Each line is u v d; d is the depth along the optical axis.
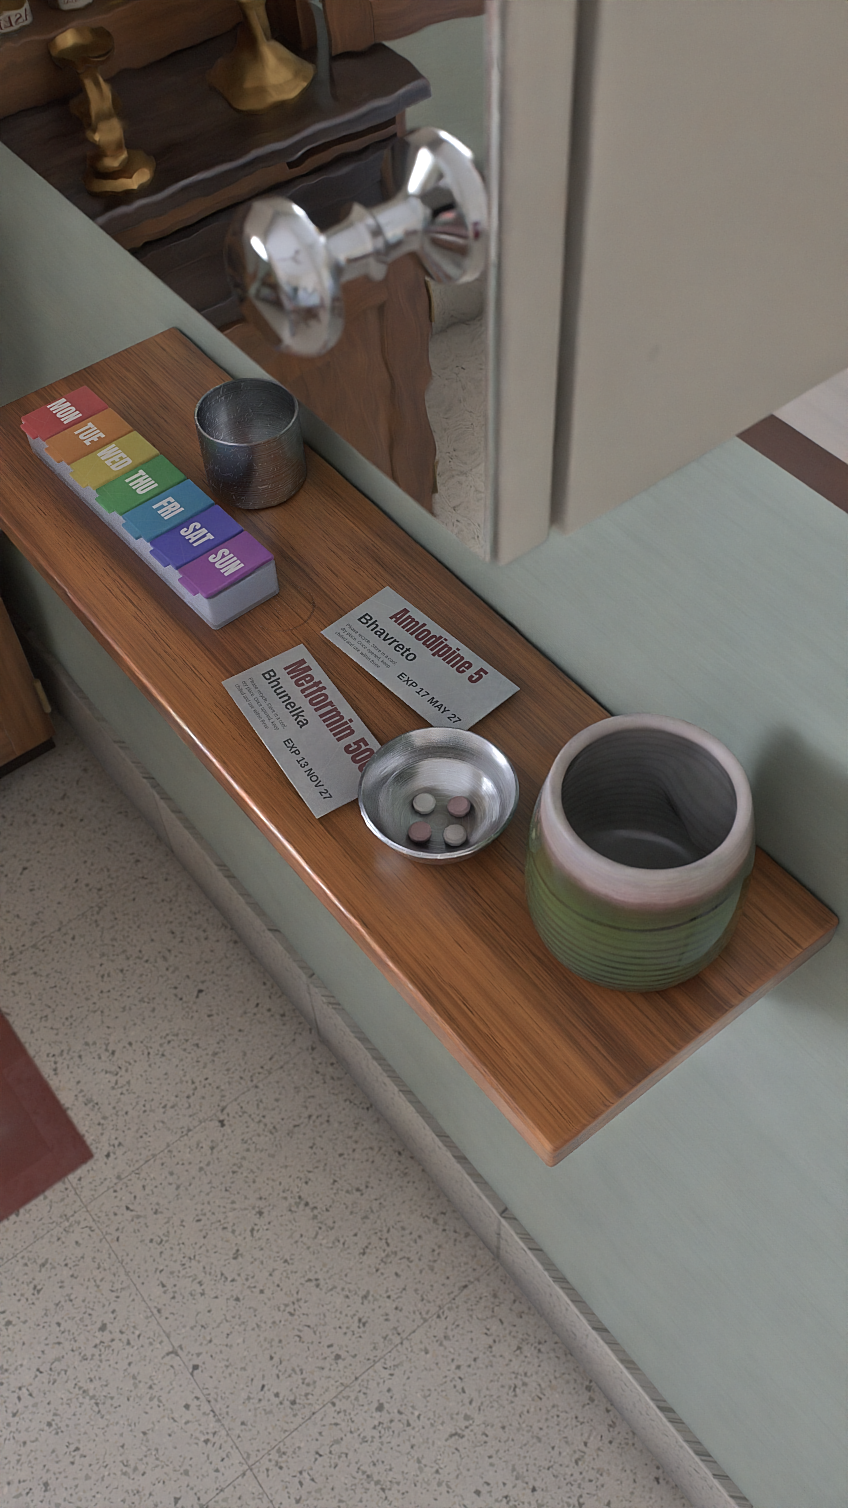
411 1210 1.507
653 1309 1.120
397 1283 1.460
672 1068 0.550
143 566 0.710
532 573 0.638
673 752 0.544
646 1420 1.294
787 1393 0.956
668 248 0.291
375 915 0.580
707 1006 0.550
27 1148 1.562
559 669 0.661
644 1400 1.259
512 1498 1.334
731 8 0.257
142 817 1.836
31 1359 1.425
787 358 0.352
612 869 0.488
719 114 0.274
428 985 0.560
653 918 0.499
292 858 0.605
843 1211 0.726
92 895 1.764
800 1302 0.846
